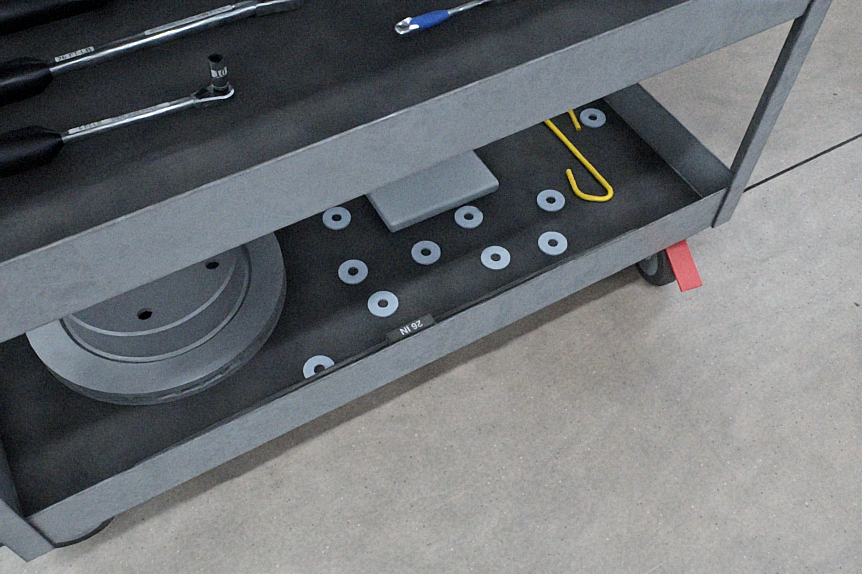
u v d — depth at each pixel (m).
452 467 1.028
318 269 1.041
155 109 0.714
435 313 1.003
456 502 1.002
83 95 0.745
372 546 0.971
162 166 0.695
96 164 0.696
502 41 0.790
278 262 1.013
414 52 0.780
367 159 0.651
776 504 1.001
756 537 0.978
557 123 1.194
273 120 0.727
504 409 1.075
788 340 1.136
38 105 0.738
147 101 0.741
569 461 1.033
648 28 0.709
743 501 1.003
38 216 0.663
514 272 1.039
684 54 0.765
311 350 0.972
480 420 1.066
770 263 1.213
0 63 0.771
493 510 0.996
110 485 0.812
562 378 1.102
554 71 0.688
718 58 1.480
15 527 0.775
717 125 1.381
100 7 0.813
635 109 1.169
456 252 1.057
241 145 0.709
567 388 1.093
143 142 0.711
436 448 1.043
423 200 1.078
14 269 0.554
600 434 1.054
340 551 0.968
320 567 0.957
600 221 1.087
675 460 1.034
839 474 1.023
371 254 1.055
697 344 1.133
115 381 0.917
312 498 1.005
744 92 1.428
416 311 1.005
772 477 1.021
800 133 1.370
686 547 0.971
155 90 0.749
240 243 0.649
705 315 1.160
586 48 0.687
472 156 1.128
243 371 0.956
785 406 1.078
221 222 0.621
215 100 0.730
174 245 0.614
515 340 1.136
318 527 0.984
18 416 0.922
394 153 0.662
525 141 1.173
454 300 1.014
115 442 0.904
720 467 1.029
